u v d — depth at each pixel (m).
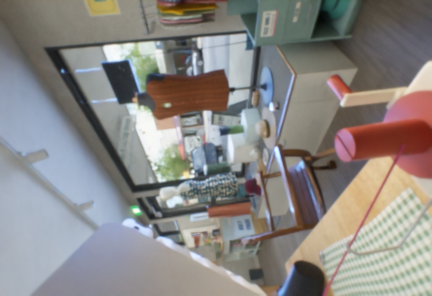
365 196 0.343
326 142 2.090
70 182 2.275
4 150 1.553
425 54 1.124
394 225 0.295
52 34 1.798
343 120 1.811
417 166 0.212
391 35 1.296
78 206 2.254
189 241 5.696
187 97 1.952
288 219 3.324
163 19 1.551
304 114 1.855
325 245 0.481
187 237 5.468
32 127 1.845
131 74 2.098
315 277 0.482
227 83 1.918
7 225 1.502
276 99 1.931
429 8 1.080
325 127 2.017
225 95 1.966
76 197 2.347
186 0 1.456
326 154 1.570
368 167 0.329
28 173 1.740
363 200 0.348
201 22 1.601
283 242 3.682
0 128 1.543
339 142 0.211
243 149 2.686
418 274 0.269
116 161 3.093
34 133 1.859
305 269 0.504
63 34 1.809
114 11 1.733
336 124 1.907
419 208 0.257
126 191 3.626
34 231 1.726
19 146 1.687
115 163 3.119
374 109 1.485
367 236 0.346
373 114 1.499
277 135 2.013
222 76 1.915
